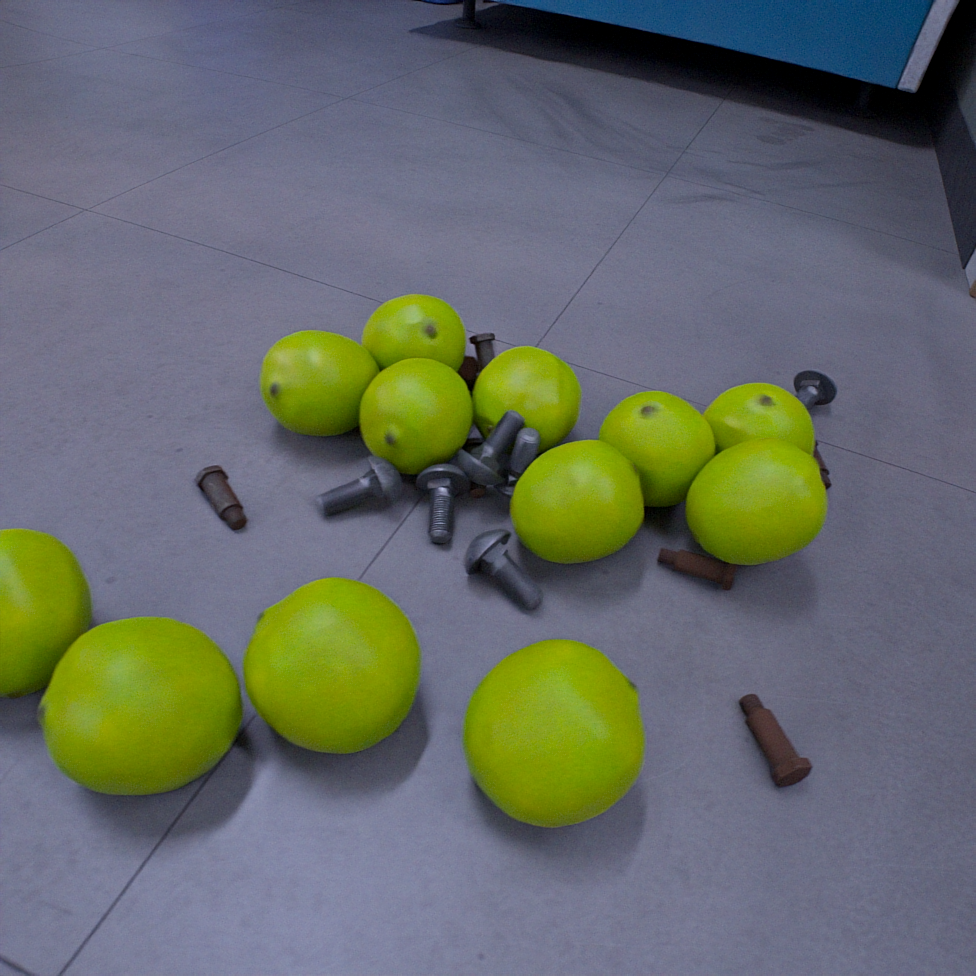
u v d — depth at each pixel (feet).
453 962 0.806
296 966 0.785
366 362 1.375
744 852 0.933
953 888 0.917
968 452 1.652
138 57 3.384
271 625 0.893
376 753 0.982
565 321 1.904
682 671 1.131
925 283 2.331
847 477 1.535
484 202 2.432
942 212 2.888
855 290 2.225
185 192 2.252
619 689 0.876
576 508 1.118
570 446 1.177
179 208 2.162
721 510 1.154
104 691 0.781
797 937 0.858
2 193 2.145
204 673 0.855
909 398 1.796
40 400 1.448
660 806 0.969
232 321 1.734
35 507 1.238
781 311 2.068
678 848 0.930
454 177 2.569
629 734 0.844
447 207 2.369
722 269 2.235
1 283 1.763
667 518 1.384
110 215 2.089
